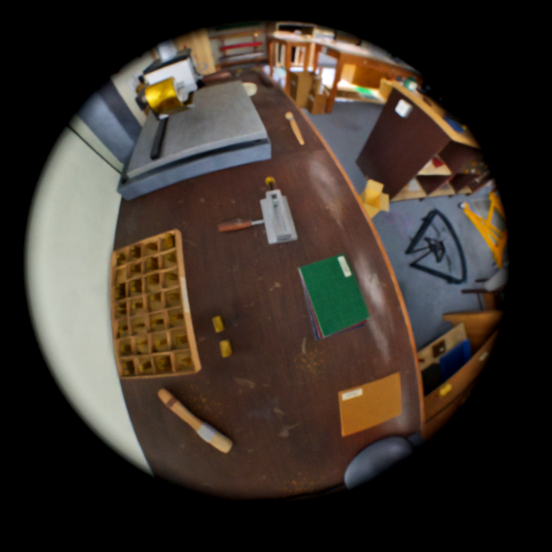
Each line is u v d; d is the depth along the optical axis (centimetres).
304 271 28.6
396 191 111.2
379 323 26.2
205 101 33.4
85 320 21.6
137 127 31.0
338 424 21.3
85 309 22.3
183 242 32.1
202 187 36.1
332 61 234.3
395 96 73.0
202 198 35.1
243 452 20.2
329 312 26.4
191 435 21.2
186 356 25.3
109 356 24.4
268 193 31.0
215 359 25.6
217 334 26.8
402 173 99.3
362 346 25.2
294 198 34.2
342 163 149.4
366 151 128.2
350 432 20.3
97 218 28.8
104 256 29.9
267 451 20.2
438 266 114.9
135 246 29.8
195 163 33.2
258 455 20.0
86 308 22.6
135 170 26.6
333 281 27.9
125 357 24.0
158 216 34.4
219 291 29.0
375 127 105.7
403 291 110.8
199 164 33.8
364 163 137.1
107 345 24.9
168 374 23.0
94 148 26.6
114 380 23.1
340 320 25.9
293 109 45.7
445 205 134.0
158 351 25.5
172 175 34.2
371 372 23.8
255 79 56.6
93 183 27.5
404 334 25.2
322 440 20.5
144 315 26.4
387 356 24.3
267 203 33.1
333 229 31.8
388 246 122.0
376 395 22.1
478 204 135.9
